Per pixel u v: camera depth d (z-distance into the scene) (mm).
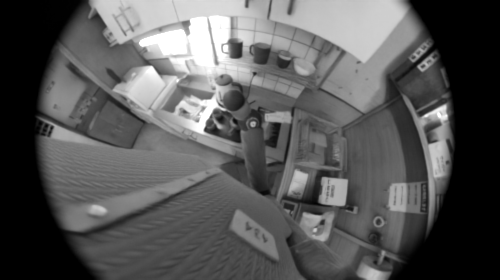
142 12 130
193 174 141
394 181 192
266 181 436
